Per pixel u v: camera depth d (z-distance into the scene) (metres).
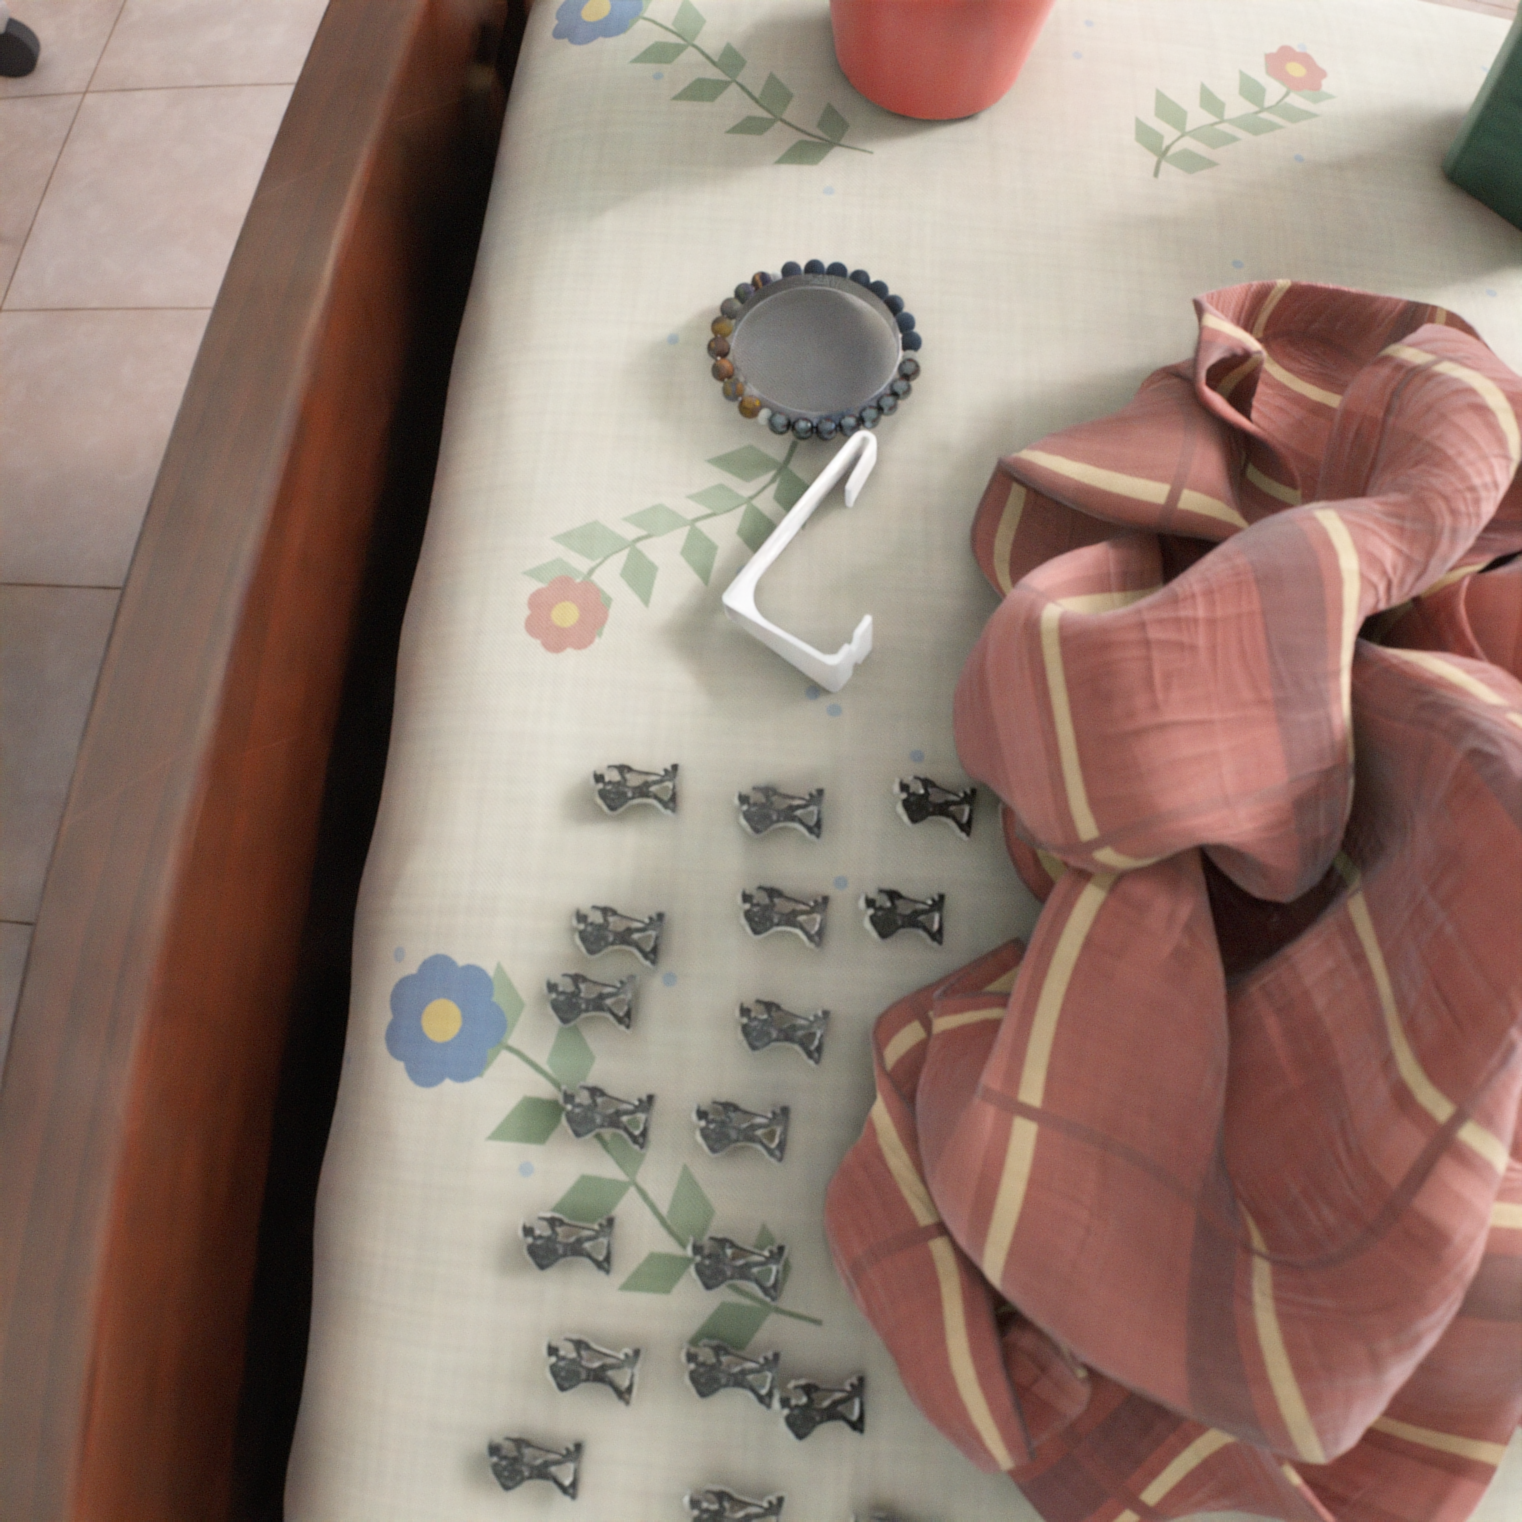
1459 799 0.224
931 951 0.325
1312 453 0.362
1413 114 0.416
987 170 0.401
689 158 0.403
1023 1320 0.272
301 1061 0.365
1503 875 0.207
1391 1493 0.249
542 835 0.334
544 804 0.337
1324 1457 0.218
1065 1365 0.260
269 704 0.326
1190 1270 0.245
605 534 0.361
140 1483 0.261
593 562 0.358
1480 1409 0.244
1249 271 0.392
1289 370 0.374
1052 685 0.265
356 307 0.366
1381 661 0.264
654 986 0.321
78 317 0.994
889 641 0.349
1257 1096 0.258
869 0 0.355
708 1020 0.319
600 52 0.421
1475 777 0.221
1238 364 0.335
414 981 0.327
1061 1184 0.245
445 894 0.331
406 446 0.430
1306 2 0.434
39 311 0.997
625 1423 0.290
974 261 0.391
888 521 0.362
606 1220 0.298
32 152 1.054
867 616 0.328
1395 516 0.253
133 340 0.986
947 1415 0.257
